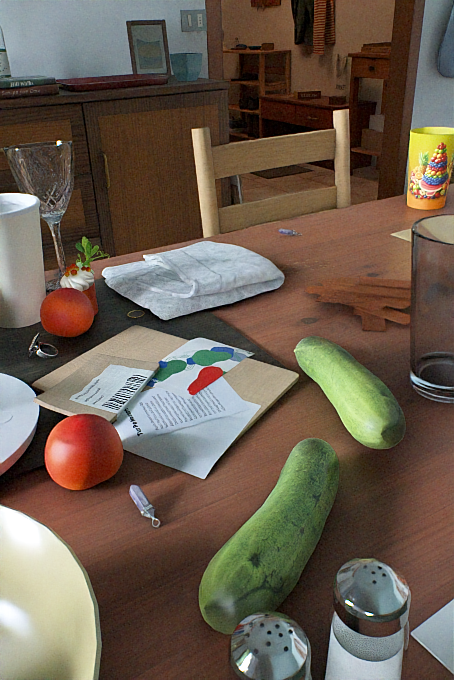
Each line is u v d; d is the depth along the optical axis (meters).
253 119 5.599
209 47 2.542
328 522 0.412
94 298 0.702
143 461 0.476
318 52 4.821
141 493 0.426
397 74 3.182
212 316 0.698
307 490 0.384
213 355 0.607
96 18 2.285
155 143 2.116
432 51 3.166
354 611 0.259
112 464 0.438
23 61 2.217
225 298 0.725
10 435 0.477
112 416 0.508
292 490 0.383
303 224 1.010
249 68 5.842
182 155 2.185
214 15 2.501
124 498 0.440
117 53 2.371
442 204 1.064
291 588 0.341
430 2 3.038
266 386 0.553
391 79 3.225
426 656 0.326
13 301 0.668
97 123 1.990
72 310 0.636
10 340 0.660
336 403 0.497
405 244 0.905
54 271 0.852
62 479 0.430
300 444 0.435
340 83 4.559
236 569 0.321
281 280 0.764
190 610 0.355
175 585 0.371
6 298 0.665
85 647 0.264
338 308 0.714
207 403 0.530
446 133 1.055
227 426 0.503
